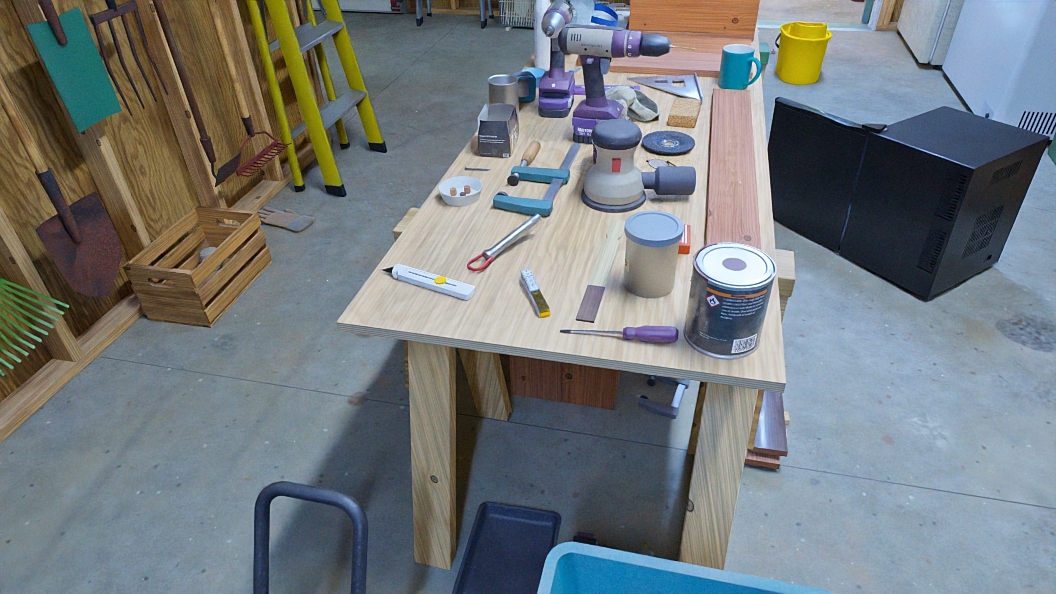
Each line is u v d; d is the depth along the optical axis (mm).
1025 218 2709
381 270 1142
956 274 2300
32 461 1842
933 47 4004
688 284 1089
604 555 907
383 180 3110
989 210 2191
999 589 1487
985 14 3449
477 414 1939
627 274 1063
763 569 1538
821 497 1687
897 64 4174
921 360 2071
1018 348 2103
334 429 1907
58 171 2065
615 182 1253
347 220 2829
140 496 1741
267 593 1047
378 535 1633
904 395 1956
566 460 1799
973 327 2187
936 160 2089
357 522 980
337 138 3497
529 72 1699
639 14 2107
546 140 1541
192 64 2555
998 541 1579
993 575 1513
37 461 1841
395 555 1589
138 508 1712
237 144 2864
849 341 2148
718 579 876
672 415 1895
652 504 1683
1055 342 2120
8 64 1877
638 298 1063
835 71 4103
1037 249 2533
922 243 2220
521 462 1798
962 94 3621
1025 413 1890
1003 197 2198
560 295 1074
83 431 1924
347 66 3091
